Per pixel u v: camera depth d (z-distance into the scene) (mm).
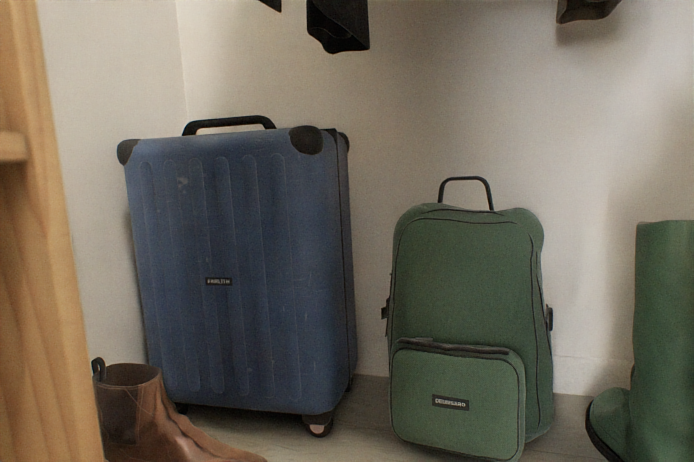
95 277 775
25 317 308
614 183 783
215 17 959
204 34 973
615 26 746
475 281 669
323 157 687
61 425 315
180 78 994
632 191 777
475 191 856
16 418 328
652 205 771
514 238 648
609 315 820
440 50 834
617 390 757
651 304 512
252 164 679
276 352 725
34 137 282
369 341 973
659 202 767
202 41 977
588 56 764
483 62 815
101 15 790
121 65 833
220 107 990
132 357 855
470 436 636
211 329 745
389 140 889
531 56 790
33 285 301
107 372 677
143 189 734
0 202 298
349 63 888
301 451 728
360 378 964
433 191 879
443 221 693
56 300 297
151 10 909
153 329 779
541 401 676
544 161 811
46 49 690
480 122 833
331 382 732
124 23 840
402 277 723
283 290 700
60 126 712
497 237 658
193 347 760
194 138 713
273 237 693
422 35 839
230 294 725
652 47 735
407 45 850
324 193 693
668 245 480
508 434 620
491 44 806
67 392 308
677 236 470
